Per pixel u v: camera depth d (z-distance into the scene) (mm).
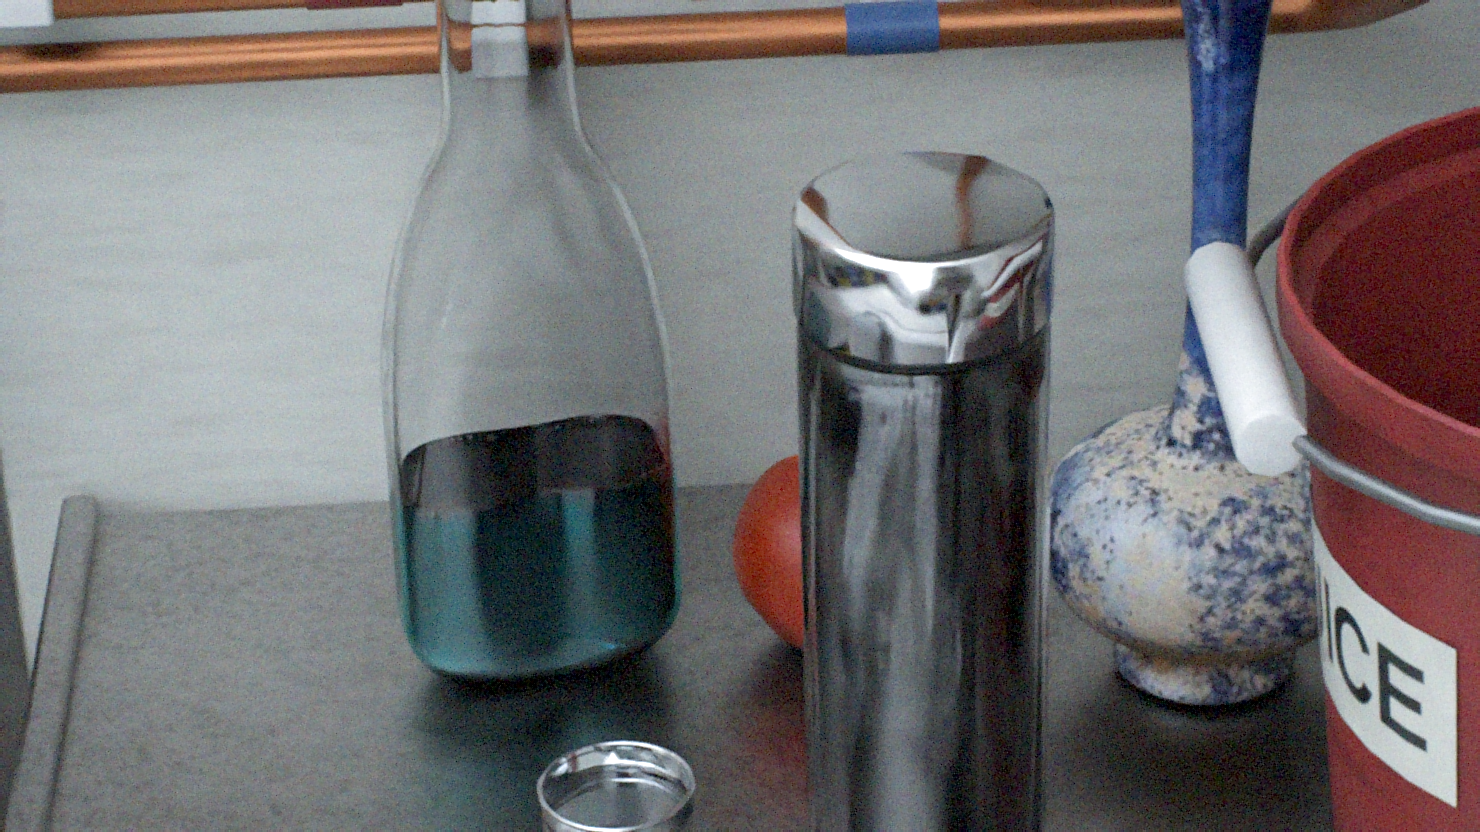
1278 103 1350
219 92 1331
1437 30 1340
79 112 1332
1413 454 1005
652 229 1361
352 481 1402
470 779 1250
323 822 1234
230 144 1340
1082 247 1372
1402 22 1338
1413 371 1148
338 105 1335
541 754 1261
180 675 1304
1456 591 1024
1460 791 1057
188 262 1360
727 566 1349
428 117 1338
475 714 1280
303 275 1364
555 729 1272
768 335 1382
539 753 1261
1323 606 1094
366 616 1330
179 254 1358
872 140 1349
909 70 1338
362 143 1342
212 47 1290
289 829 1231
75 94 1329
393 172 1347
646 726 1272
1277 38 1338
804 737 1264
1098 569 1238
